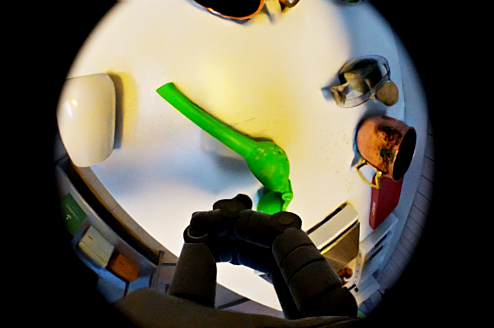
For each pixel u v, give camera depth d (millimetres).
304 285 57
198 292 67
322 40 173
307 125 218
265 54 172
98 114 110
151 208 221
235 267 316
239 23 152
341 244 265
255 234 101
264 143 179
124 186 198
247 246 120
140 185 203
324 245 268
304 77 191
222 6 134
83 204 826
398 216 406
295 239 82
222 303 2177
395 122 164
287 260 74
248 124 202
